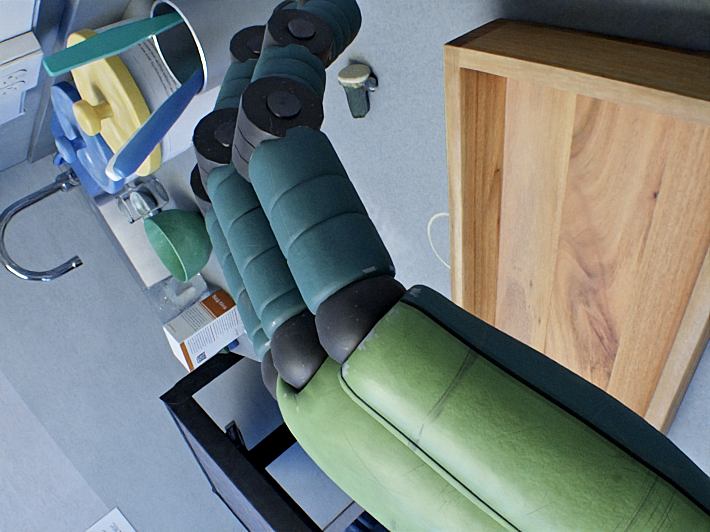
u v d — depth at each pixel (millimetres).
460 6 308
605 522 68
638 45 239
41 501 1439
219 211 108
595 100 269
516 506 71
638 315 321
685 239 273
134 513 1576
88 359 1505
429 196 421
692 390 333
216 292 943
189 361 923
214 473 1304
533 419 70
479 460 71
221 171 107
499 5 290
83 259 1494
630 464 69
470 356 73
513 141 321
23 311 1413
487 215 349
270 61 95
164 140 476
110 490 1539
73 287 1481
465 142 299
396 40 358
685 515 67
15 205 1109
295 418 99
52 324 1453
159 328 1612
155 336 1606
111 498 1541
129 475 1568
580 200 308
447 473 76
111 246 1534
